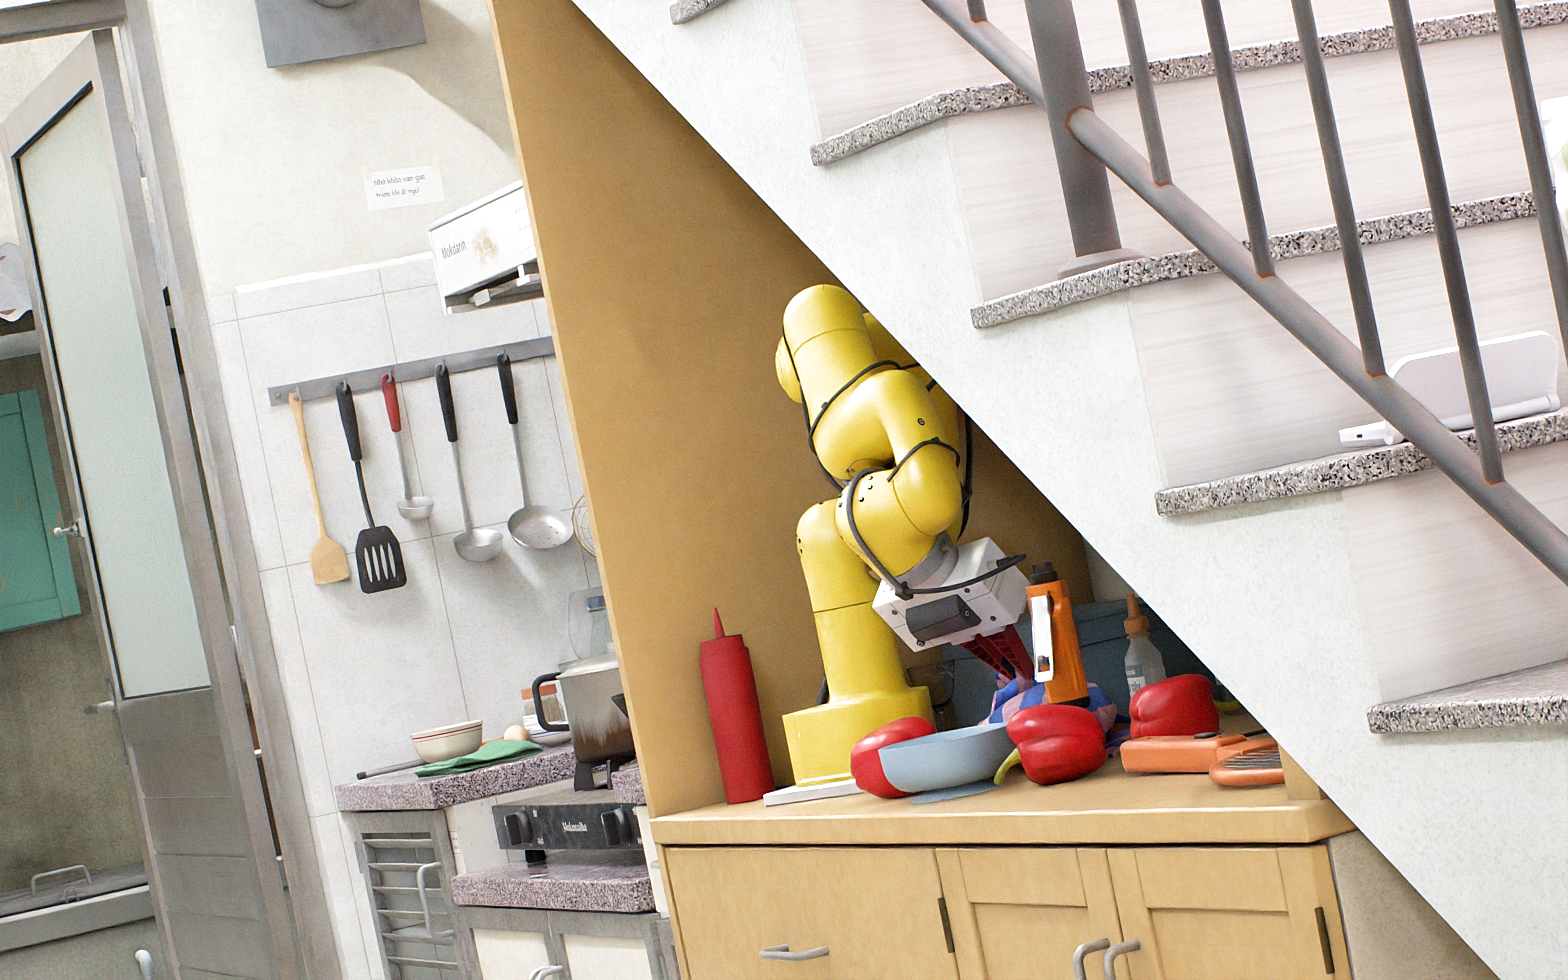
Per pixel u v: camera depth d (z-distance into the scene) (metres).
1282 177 3.445
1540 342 3.050
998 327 3.308
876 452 3.827
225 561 6.302
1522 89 2.623
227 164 6.272
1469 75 3.528
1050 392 3.246
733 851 4.073
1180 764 3.452
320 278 6.314
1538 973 2.746
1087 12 3.665
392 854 6.269
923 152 3.370
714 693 4.211
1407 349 3.189
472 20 6.447
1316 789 3.000
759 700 4.310
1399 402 2.839
